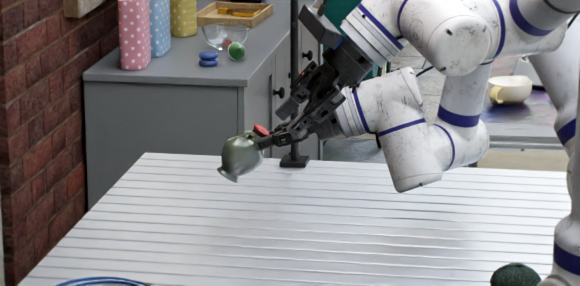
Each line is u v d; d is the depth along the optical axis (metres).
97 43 4.491
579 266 2.019
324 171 3.550
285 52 4.864
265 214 3.254
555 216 3.239
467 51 2.395
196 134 4.314
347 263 2.979
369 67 2.526
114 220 3.221
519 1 2.396
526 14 2.389
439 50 2.373
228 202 3.332
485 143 3.248
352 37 2.500
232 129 4.292
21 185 3.907
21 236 3.925
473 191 3.404
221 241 3.092
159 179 3.493
